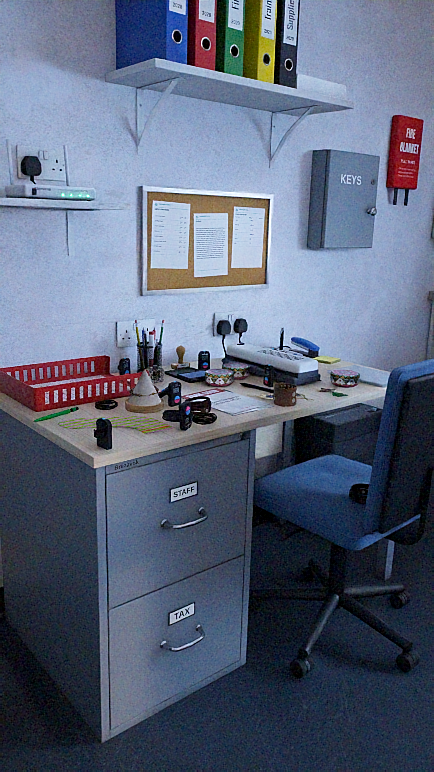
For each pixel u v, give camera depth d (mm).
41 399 1581
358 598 2102
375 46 2478
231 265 2232
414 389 1423
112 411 1610
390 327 2938
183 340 2181
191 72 1679
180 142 2006
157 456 1415
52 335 1866
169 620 1545
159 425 1502
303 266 2482
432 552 2413
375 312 2841
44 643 1701
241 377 1958
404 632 1933
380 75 2532
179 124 1989
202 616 1621
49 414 1571
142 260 1993
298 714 1598
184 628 1588
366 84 2491
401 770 1442
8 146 1624
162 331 1984
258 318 2386
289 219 2380
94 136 1818
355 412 2565
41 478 1556
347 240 2479
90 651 1469
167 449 1417
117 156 1877
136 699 1534
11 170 1634
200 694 1656
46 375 1846
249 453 1605
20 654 1787
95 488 1331
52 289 1836
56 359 1891
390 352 2981
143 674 1531
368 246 2569
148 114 1913
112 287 1960
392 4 2489
